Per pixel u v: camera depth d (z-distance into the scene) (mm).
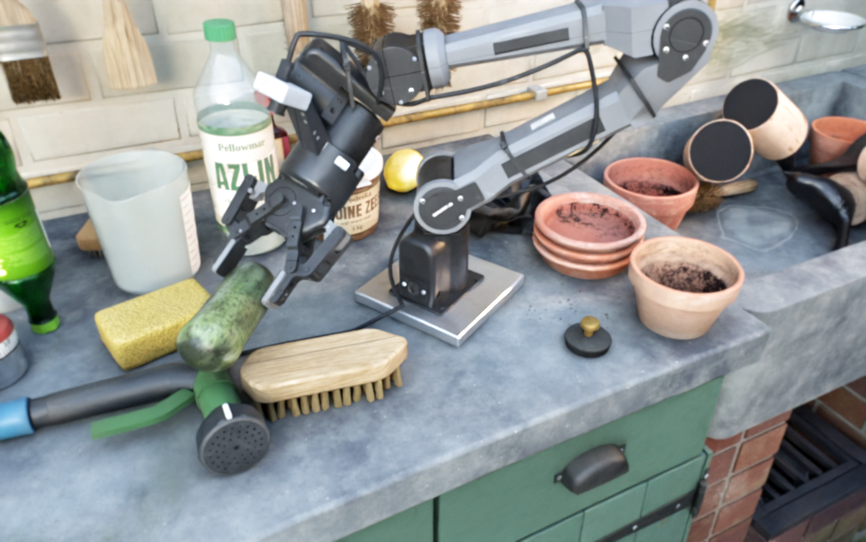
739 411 988
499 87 1254
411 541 728
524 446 697
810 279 934
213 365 633
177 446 655
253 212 720
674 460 916
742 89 1324
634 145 1366
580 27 668
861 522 1620
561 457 786
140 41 880
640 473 890
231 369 742
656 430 856
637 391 745
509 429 678
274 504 603
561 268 888
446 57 683
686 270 840
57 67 917
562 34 671
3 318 712
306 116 652
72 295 846
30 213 715
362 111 715
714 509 1191
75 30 907
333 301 843
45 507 600
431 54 676
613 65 1353
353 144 715
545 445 714
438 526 742
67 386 719
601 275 881
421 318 792
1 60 820
